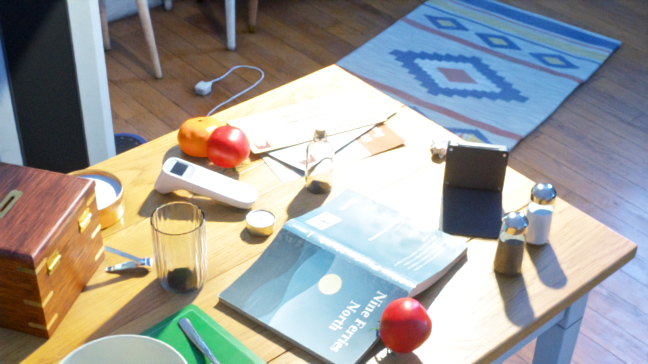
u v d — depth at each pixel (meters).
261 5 3.491
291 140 1.470
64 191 1.160
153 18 3.395
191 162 1.433
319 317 1.163
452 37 3.308
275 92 1.595
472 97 3.000
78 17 1.963
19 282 1.095
